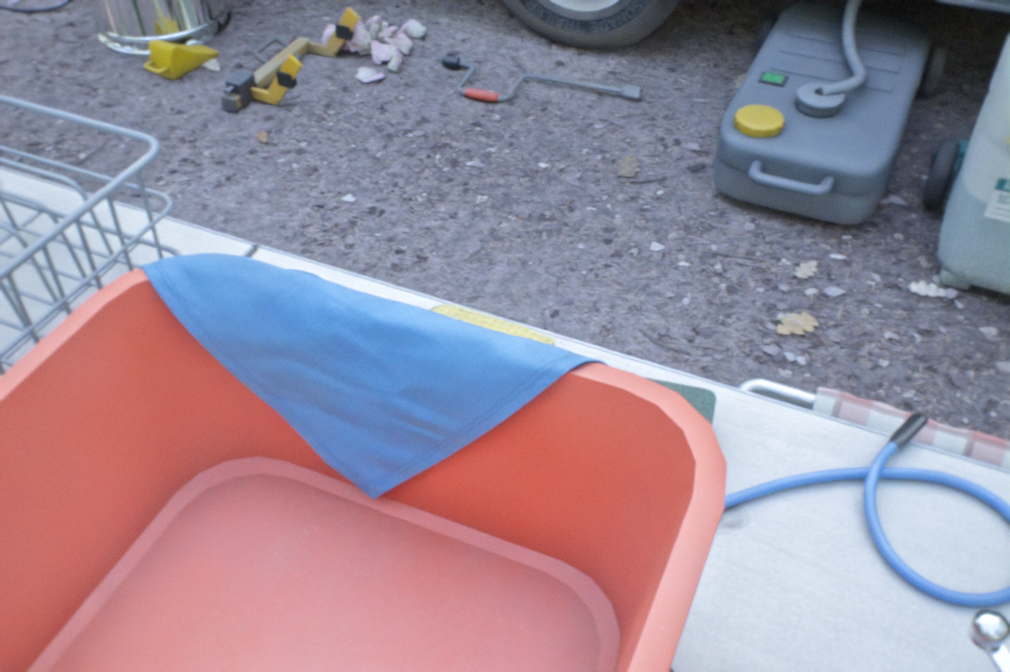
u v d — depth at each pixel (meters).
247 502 0.611
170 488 0.607
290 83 2.422
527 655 0.533
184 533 0.595
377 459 0.574
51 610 0.537
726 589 0.564
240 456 0.630
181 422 0.601
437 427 0.539
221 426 0.616
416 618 0.550
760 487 0.606
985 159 1.747
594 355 0.703
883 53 2.283
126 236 0.778
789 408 0.663
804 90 2.102
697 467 0.446
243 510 0.607
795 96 2.154
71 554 0.543
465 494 0.574
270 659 0.534
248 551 0.585
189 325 0.559
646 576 0.502
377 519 0.600
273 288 0.543
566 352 0.500
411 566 0.575
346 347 0.534
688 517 0.426
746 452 0.636
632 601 0.520
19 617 0.518
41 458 0.514
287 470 0.626
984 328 1.856
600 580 0.555
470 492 0.571
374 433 0.560
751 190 2.090
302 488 0.618
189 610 0.557
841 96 2.082
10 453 0.496
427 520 0.596
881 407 0.691
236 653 0.537
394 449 0.563
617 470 0.510
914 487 0.613
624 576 0.532
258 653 0.537
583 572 0.564
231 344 0.560
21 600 0.517
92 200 0.641
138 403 0.571
